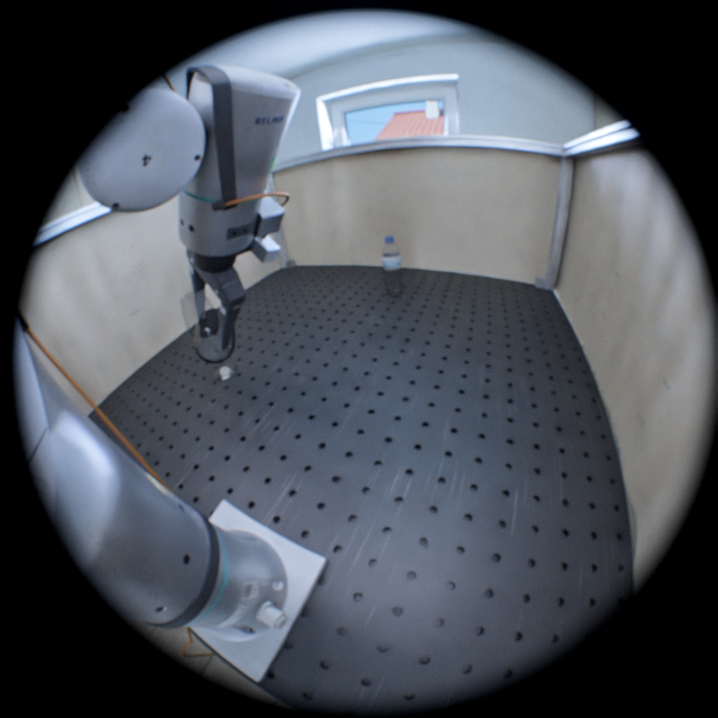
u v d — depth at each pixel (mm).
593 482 298
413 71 864
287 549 280
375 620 213
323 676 156
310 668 164
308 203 1083
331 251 1216
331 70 960
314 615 220
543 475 332
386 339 670
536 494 311
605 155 350
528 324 676
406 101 1096
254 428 473
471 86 829
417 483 362
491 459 375
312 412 496
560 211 672
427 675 151
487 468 364
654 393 261
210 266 272
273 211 259
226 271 295
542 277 889
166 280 752
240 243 254
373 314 783
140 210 134
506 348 596
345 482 375
